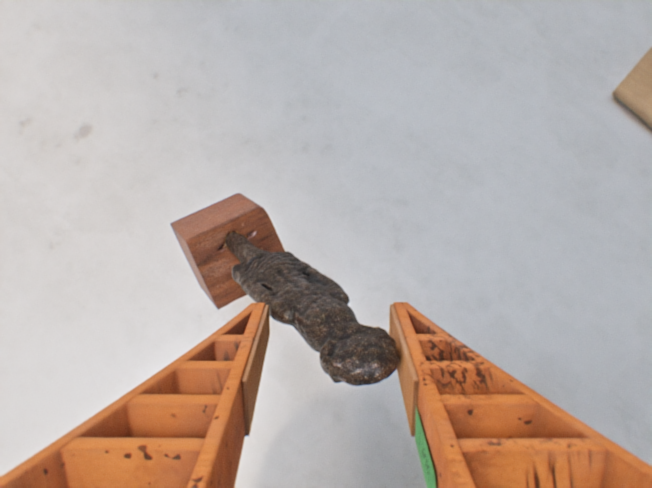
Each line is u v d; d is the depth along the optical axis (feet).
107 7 1.181
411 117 1.124
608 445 0.277
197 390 0.375
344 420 0.966
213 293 0.682
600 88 1.150
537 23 1.189
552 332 1.013
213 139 1.103
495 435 0.327
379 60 1.158
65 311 1.008
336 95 1.134
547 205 1.079
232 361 0.378
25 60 1.144
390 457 0.952
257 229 0.683
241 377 0.357
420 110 1.129
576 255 1.053
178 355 0.991
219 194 1.073
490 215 1.071
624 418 0.975
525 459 0.277
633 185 1.093
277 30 1.173
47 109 1.115
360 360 0.404
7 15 1.172
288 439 0.956
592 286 1.038
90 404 0.966
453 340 0.406
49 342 0.993
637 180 1.096
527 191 1.086
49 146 1.093
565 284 1.038
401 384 0.412
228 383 0.347
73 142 1.097
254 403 0.392
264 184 1.080
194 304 1.016
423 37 1.175
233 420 0.324
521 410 0.321
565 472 0.279
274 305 0.497
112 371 0.981
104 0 1.185
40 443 0.947
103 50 1.153
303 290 0.509
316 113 1.123
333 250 1.047
